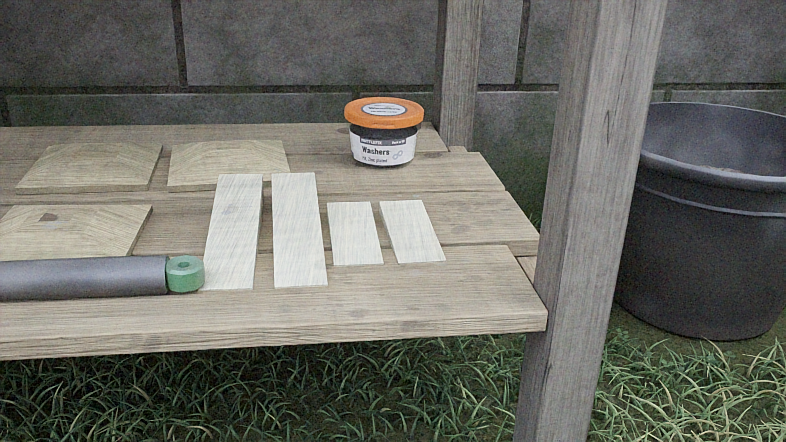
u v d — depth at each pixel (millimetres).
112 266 515
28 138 828
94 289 510
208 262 561
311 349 809
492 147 1036
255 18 915
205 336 494
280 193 646
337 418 716
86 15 886
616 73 451
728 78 1041
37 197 680
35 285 504
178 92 944
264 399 740
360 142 762
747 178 728
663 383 767
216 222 605
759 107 1068
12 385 733
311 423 709
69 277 507
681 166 753
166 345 493
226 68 937
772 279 805
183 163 734
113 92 933
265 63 941
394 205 661
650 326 882
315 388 758
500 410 733
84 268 512
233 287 539
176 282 520
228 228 599
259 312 512
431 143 856
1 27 878
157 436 685
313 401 739
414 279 561
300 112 975
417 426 709
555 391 555
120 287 512
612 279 517
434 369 772
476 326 522
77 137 837
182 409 721
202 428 673
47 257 550
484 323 522
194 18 905
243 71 942
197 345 496
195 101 949
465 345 835
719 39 1014
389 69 967
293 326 501
